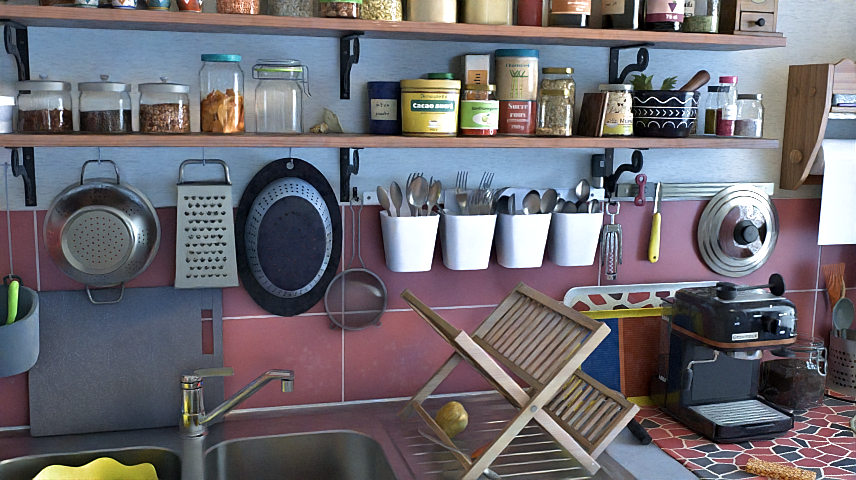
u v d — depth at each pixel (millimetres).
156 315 1715
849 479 1589
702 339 1749
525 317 1731
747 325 1707
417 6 1671
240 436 1687
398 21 1575
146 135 1501
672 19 1726
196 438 1667
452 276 1881
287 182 1720
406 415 1787
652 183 1962
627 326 1975
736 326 1701
